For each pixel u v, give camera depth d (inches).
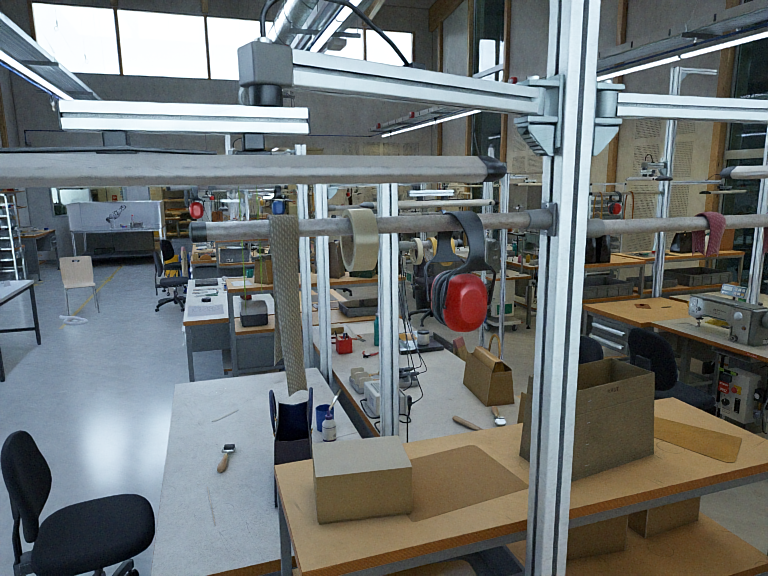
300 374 33.91
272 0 23.93
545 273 39.46
